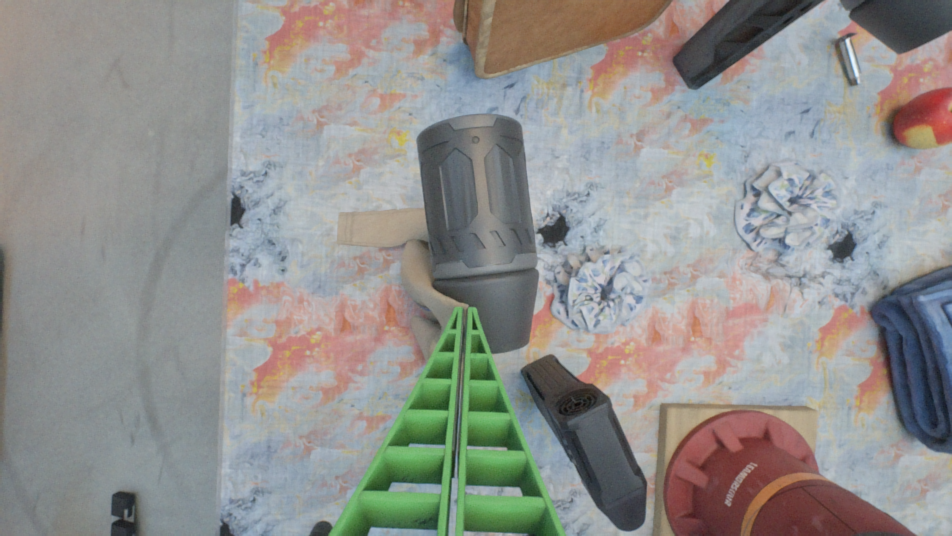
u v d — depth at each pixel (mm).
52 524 1153
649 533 487
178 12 1145
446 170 221
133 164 1146
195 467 1180
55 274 1137
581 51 465
